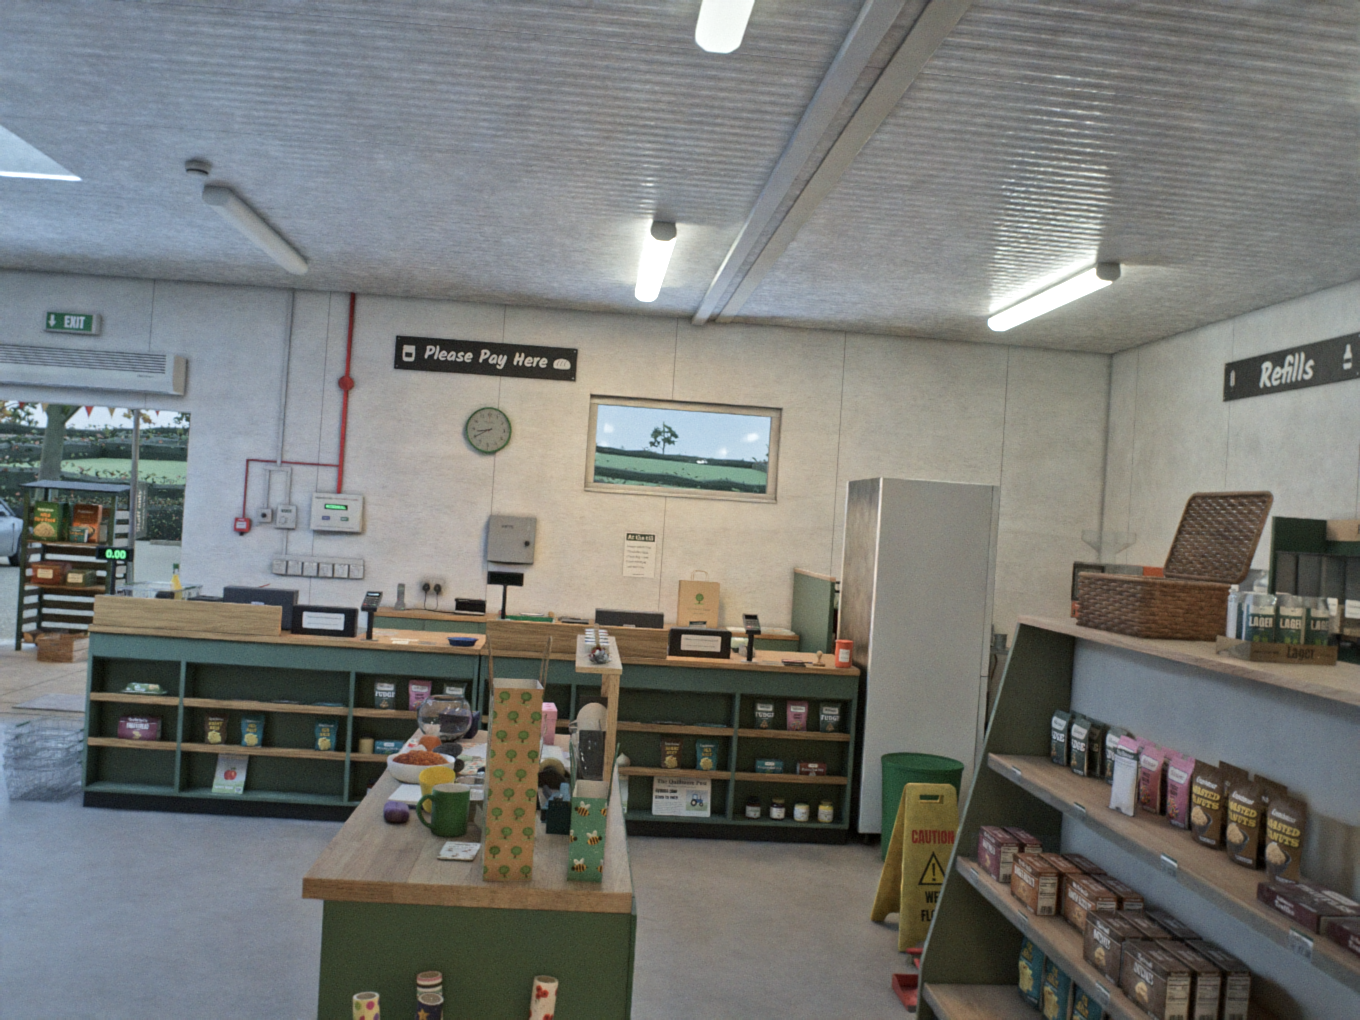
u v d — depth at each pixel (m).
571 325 7.681
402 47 3.413
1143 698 3.260
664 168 4.457
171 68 3.677
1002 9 2.909
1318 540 5.451
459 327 7.621
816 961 4.217
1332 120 3.456
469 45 3.371
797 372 7.805
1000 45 3.126
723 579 7.761
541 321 7.665
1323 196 4.192
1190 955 2.549
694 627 6.150
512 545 7.554
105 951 3.827
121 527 10.683
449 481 7.614
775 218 5.079
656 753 5.871
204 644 5.552
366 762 5.752
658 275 6.033
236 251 6.465
